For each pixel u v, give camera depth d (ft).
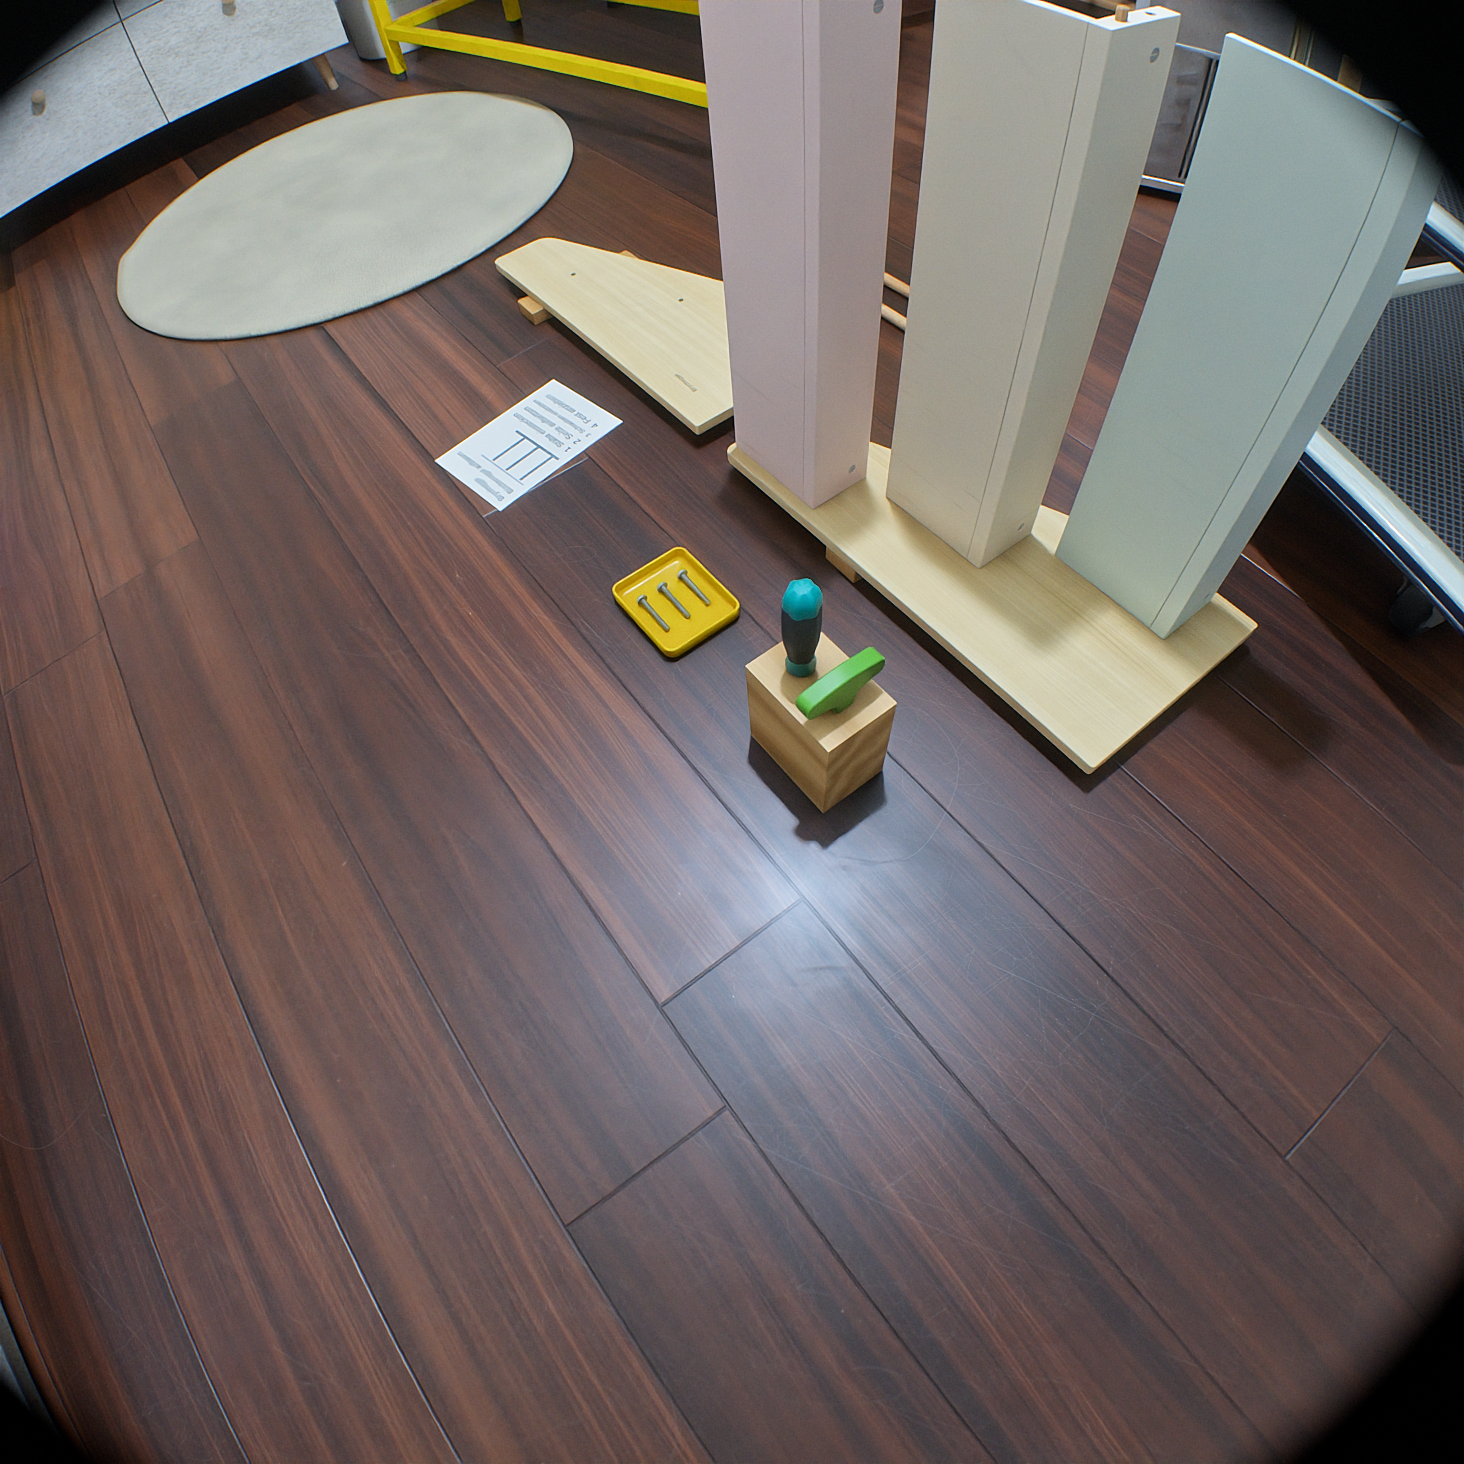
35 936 2.594
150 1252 2.070
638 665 2.884
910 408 2.601
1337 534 2.864
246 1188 2.144
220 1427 1.833
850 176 2.022
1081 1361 1.759
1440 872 2.215
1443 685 2.512
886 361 3.563
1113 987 2.187
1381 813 2.329
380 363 3.965
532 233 4.445
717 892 2.442
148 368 4.258
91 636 3.262
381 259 4.451
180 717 2.989
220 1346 1.939
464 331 4.018
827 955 2.317
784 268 2.314
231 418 3.896
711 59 2.002
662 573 3.070
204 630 3.196
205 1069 2.323
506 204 4.597
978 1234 1.931
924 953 2.291
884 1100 2.113
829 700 2.129
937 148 1.903
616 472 3.380
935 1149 2.041
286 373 4.030
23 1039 2.413
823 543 2.981
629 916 2.434
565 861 2.542
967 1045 2.158
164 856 2.699
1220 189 1.612
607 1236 2.017
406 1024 2.340
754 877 2.454
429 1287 1.988
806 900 2.402
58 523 3.675
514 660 2.951
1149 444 2.197
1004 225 1.888
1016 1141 2.027
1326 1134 1.926
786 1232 1.982
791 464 2.944
